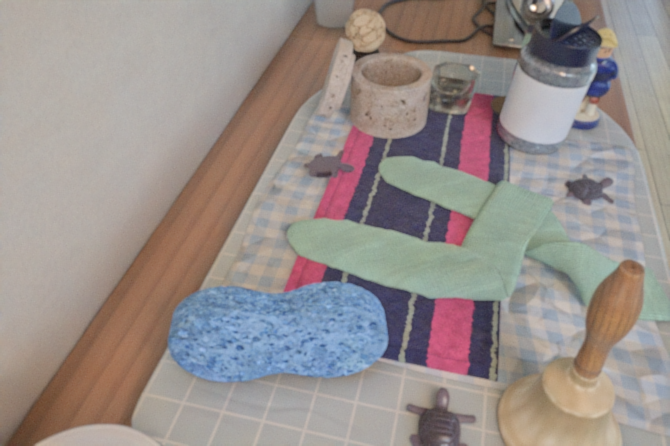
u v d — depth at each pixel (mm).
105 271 539
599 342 338
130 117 538
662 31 2758
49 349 476
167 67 590
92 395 470
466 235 550
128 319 527
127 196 555
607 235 563
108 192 523
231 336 407
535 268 531
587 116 703
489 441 409
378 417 422
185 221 625
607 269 493
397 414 423
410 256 519
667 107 2251
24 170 414
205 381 443
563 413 371
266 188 614
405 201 593
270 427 416
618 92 831
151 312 533
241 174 686
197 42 647
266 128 758
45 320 465
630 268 310
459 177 607
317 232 547
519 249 517
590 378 362
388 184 614
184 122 647
